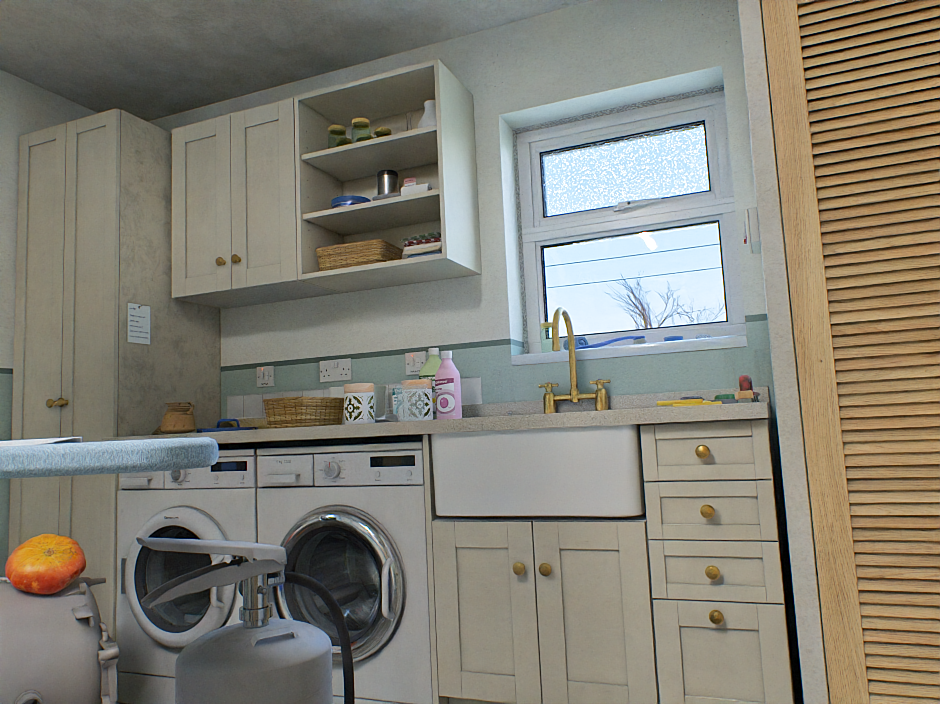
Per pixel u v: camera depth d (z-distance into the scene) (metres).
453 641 2.018
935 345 1.542
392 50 2.925
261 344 3.086
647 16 2.561
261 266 2.741
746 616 1.737
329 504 2.223
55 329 2.785
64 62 2.900
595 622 1.880
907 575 1.522
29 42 2.747
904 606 1.526
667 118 2.717
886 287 1.590
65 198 2.829
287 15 2.650
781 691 1.694
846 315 1.615
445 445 2.059
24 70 2.946
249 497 2.340
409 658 2.075
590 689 1.863
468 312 2.727
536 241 2.866
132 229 2.781
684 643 1.793
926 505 1.527
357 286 2.830
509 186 2.795
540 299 2.851
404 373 2.809
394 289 2.859
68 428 2.712
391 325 2.850
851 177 1.633
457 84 2.656
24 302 2.868
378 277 2.686
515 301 2.741
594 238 2.797
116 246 2.707
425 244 2.562
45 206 2.881
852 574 1.558
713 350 2.376
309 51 2.903
